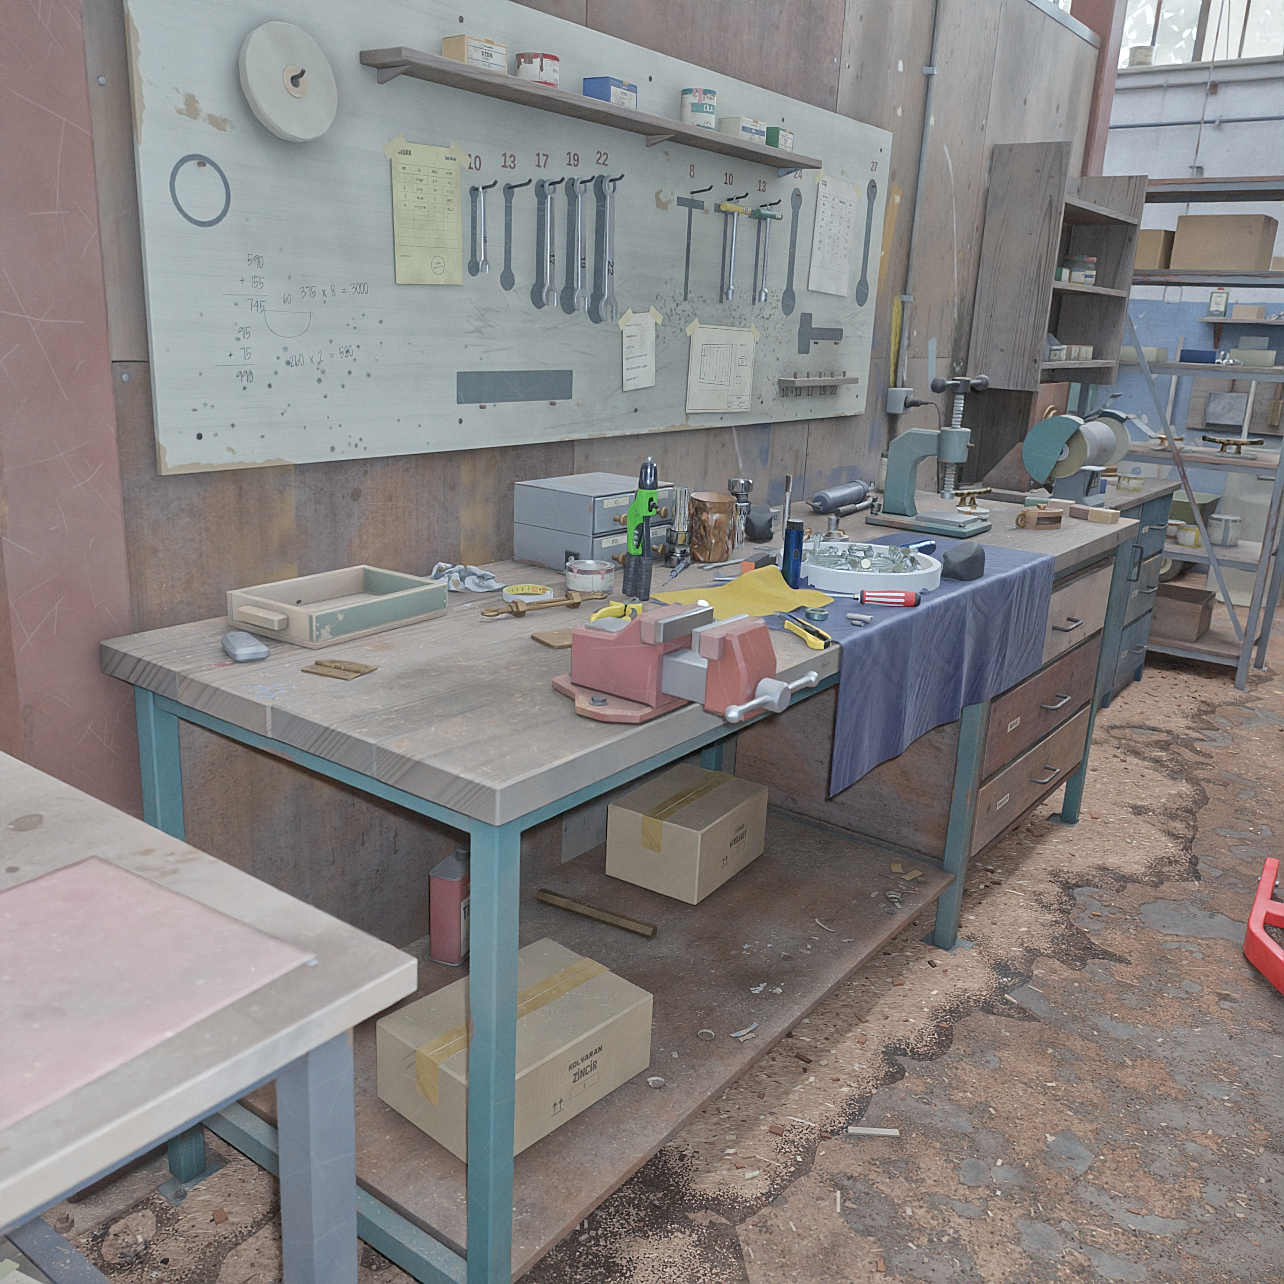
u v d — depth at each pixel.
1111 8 4.229
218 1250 1.681
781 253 2.781
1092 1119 2.054
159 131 1.518
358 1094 1.731
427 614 1.753
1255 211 6.338
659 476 2.601
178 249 1.570
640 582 1.924
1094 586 2.922
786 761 2.777
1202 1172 1.940
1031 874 2.946
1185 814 3.380
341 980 0.929
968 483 4.004
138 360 1.580
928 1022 2.305
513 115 2.005
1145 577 4.309
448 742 1.273
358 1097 1.724
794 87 2.724
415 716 1.348
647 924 2.199
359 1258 1.680
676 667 1.349
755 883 2.430
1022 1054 2.225
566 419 2.275
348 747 1.295
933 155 3.373
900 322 3.418
